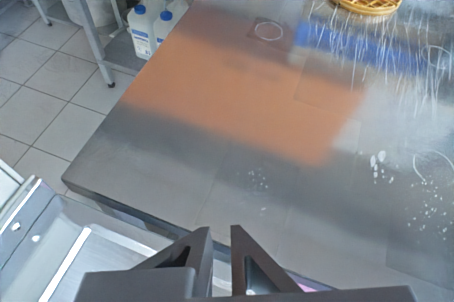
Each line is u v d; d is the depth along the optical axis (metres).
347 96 0.521
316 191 0.426
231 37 0.583
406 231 0.402
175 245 0.111
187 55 0.551
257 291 0.123
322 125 0.486
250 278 0.124
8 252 0.341
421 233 0.402
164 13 1.234
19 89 1.607
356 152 0.463
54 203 0.380
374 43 0.599
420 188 0.437
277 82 0.529
